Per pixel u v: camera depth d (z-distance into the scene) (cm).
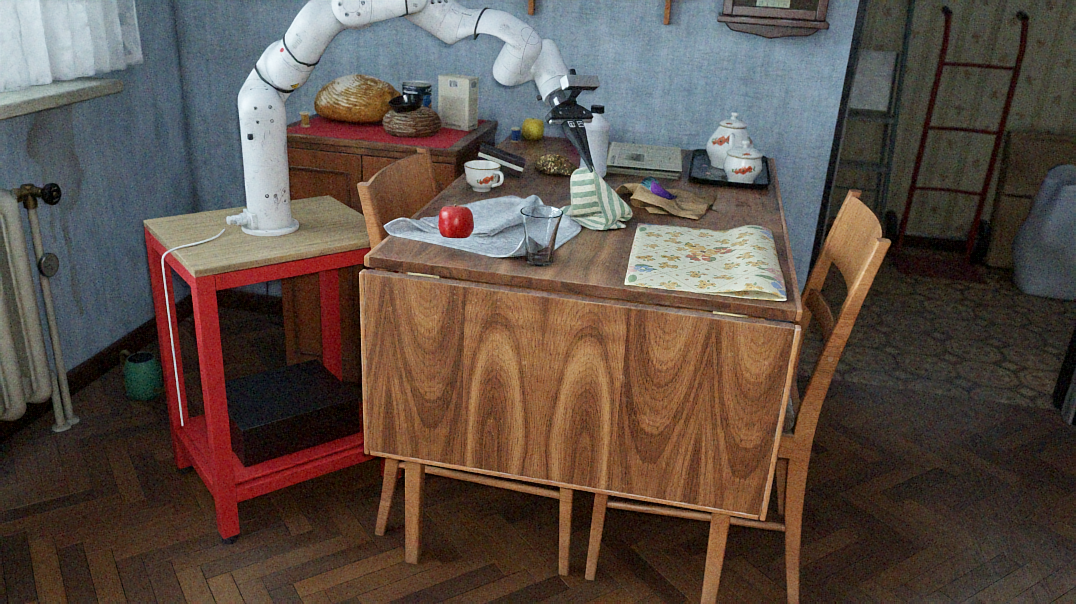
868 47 400.9
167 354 209.1
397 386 169.0
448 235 164.2
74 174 247.6
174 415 215.6
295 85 185.0
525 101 269.4
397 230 175.4
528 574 194.9
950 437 260.2
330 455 210.0
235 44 282.6
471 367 163.8
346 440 214.3
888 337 326.1
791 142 257.2
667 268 163.6
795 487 177.1
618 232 183.4
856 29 242.0
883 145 399.7
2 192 203.7
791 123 255.2
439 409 168.9
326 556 197.0
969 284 383.9
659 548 205.6
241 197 303.3
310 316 260.7
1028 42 386.4
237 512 197.1
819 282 195.8
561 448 166.3
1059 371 306.3
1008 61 390.9
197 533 202.1
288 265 183.8
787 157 259.0
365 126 253.1
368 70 276.4
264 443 202.3
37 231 221.1
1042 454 253.9
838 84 248.5
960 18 388.5
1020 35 386.1
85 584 184.9
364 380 170.1
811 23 230.7
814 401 169.2
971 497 231.7
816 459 245.1
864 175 422.5
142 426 243.1
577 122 188.3
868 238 171.1
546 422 164.9
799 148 257.3
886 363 305.2
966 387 291.2
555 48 190.9
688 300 152.3
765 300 152.2
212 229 194.9
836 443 253.7
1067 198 361.2
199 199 307.1
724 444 158.6
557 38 260.2
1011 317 350.7
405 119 239.9
